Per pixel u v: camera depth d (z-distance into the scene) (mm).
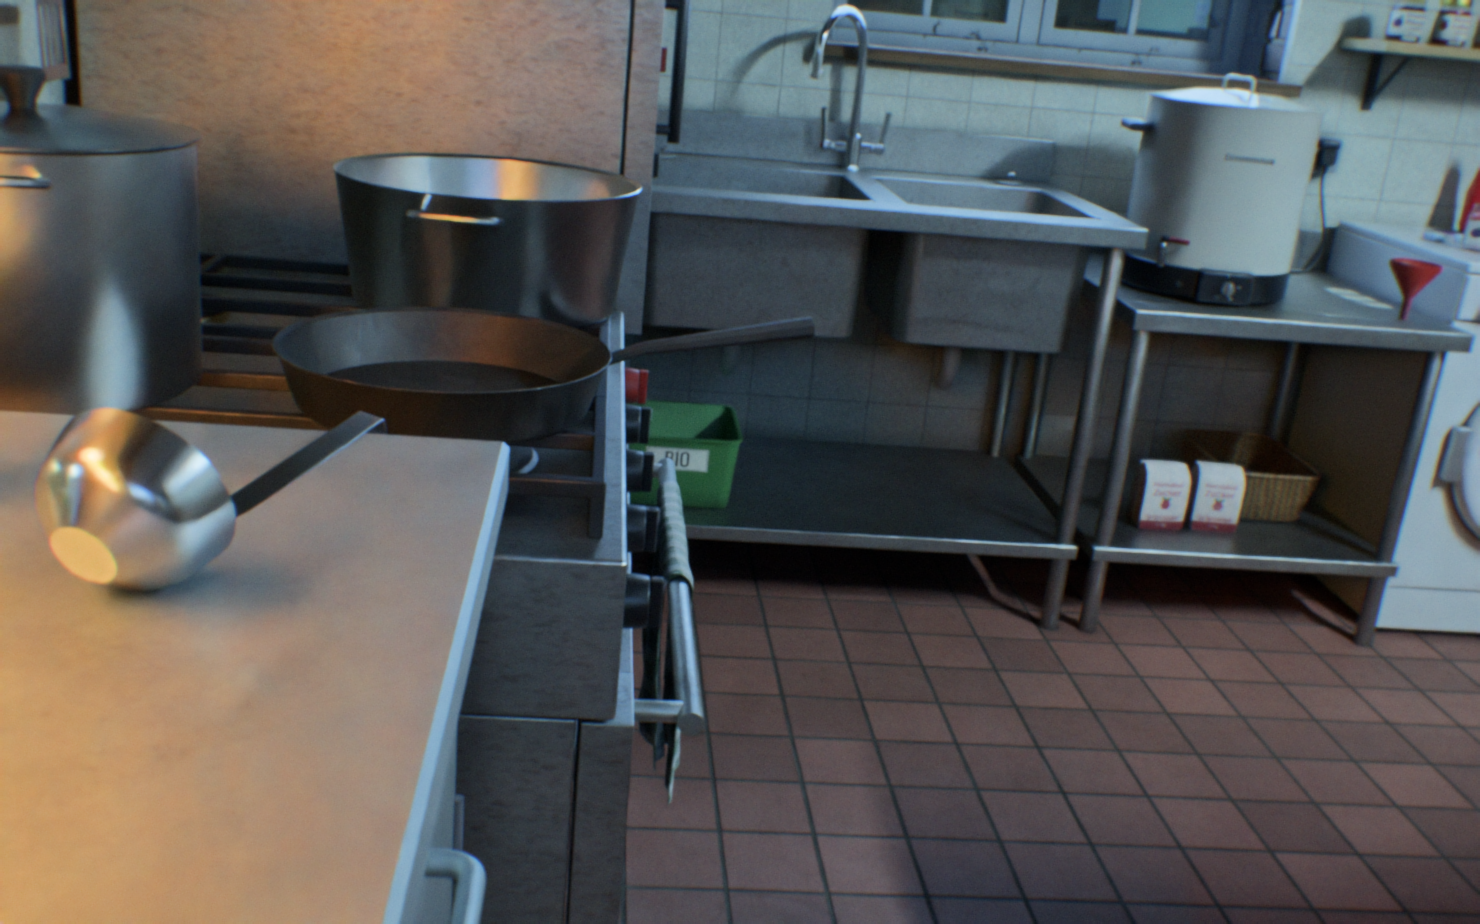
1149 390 3532
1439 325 2878
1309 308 2933
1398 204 3418
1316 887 2173
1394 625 3135
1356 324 2809
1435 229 3358
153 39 1638
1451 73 3323
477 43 1663
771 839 2168
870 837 2197
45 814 446
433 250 1355
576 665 1017
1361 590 3188
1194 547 2994
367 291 1420
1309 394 3473
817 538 2889
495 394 1035
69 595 595
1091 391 2832
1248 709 2730
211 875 424
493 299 1377
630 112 1700
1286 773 2504
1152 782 2433
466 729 1028
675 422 3143
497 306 1381
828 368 3457
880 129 3257
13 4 1507
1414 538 3065
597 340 1209
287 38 1647
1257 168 2781
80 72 1644
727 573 3144
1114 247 2708
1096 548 2940
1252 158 2773
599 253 1422
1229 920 2072
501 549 995
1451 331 2826
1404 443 2937
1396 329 2799
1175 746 2563
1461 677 2957
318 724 513
